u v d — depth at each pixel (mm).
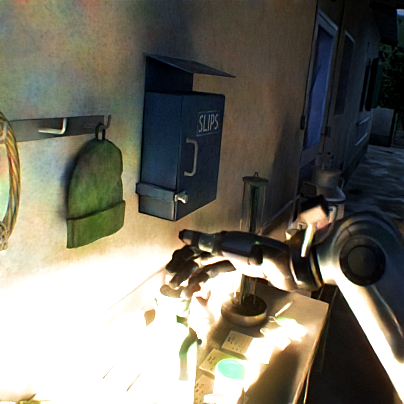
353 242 399
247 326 1394
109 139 1153
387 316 389
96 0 1018
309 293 2521
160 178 1294
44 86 914
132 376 1094
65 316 1104
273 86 2529
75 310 1138
